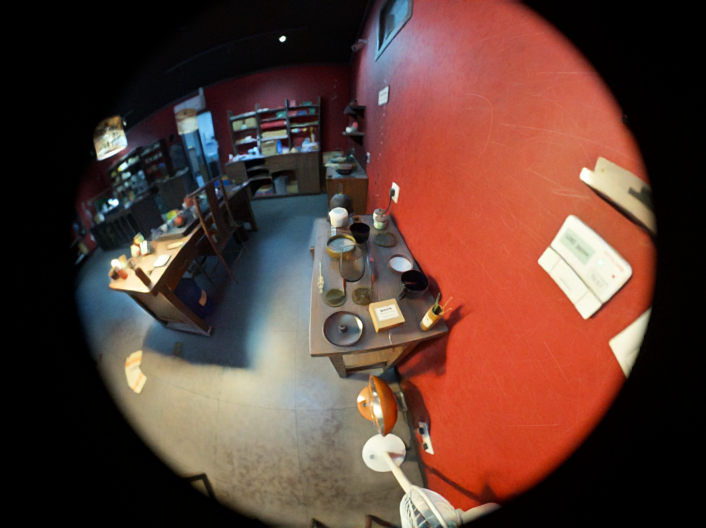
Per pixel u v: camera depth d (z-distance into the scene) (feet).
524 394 0.518
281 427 1.993
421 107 1.517
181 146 7.071
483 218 1.017
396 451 1.745
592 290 0.273
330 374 3.074
